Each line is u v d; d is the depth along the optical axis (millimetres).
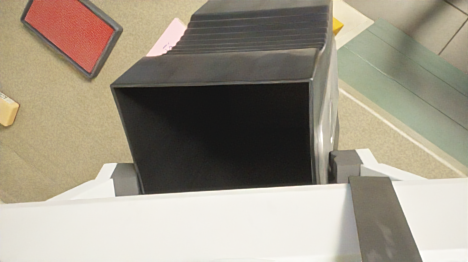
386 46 983
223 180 241
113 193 191
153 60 191
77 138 693
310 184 230
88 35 634
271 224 136
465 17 1329
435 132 653
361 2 1399
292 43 207
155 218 142
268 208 143
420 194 146
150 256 126
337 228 132
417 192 147
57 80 680
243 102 285
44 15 647
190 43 223
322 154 182
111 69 650
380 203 136
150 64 187
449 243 124
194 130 239
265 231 133
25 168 716
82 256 128
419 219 134
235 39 219
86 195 179
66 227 141
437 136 642
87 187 182
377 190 145
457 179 155
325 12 224
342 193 149
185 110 229
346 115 568
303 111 279
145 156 195
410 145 554
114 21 627
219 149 275
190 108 234
